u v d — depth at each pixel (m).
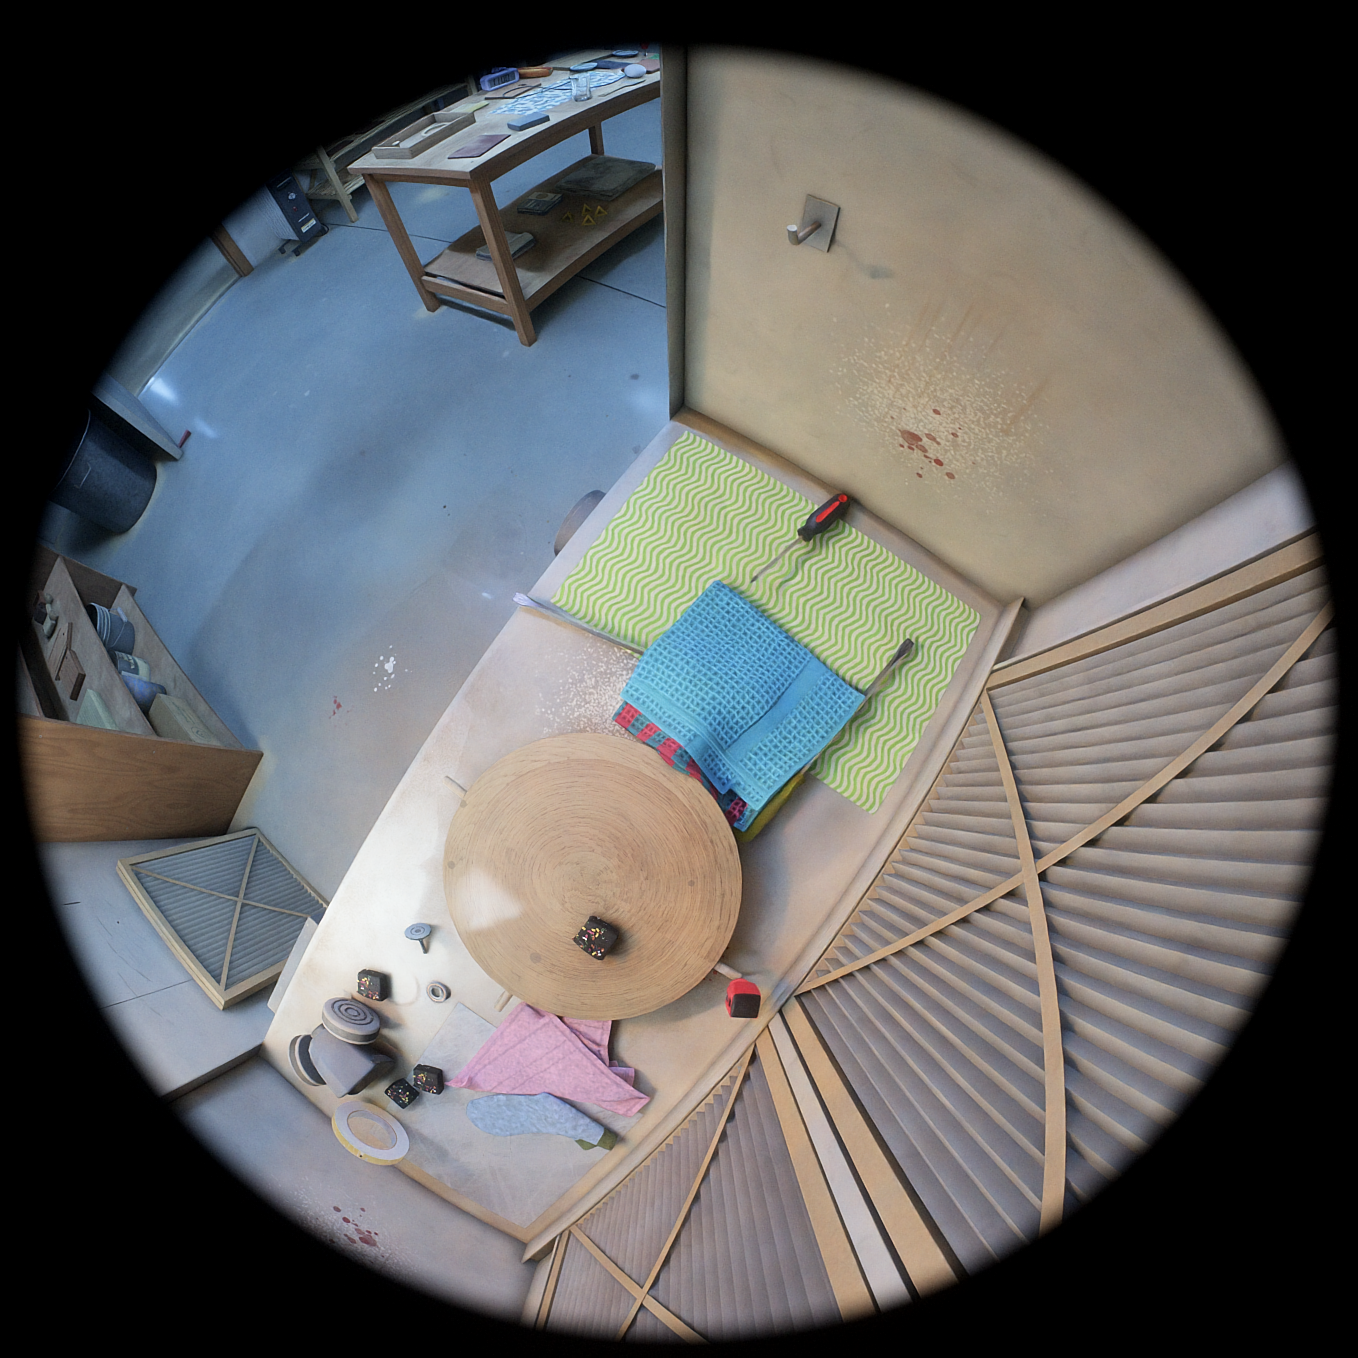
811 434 0.699
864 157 0.283
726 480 0.784
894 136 0.248
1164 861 0.240
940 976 0.411
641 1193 0.517
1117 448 0.389
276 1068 0.646
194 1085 0.462
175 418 1.825
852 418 0.621
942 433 0.545
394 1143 0.583
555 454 1.725
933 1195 0.216
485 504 1.700
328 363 1.822
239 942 1.089
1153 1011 0.181
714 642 0.718
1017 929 0.341
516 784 0.677
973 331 0.395
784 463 0.790
